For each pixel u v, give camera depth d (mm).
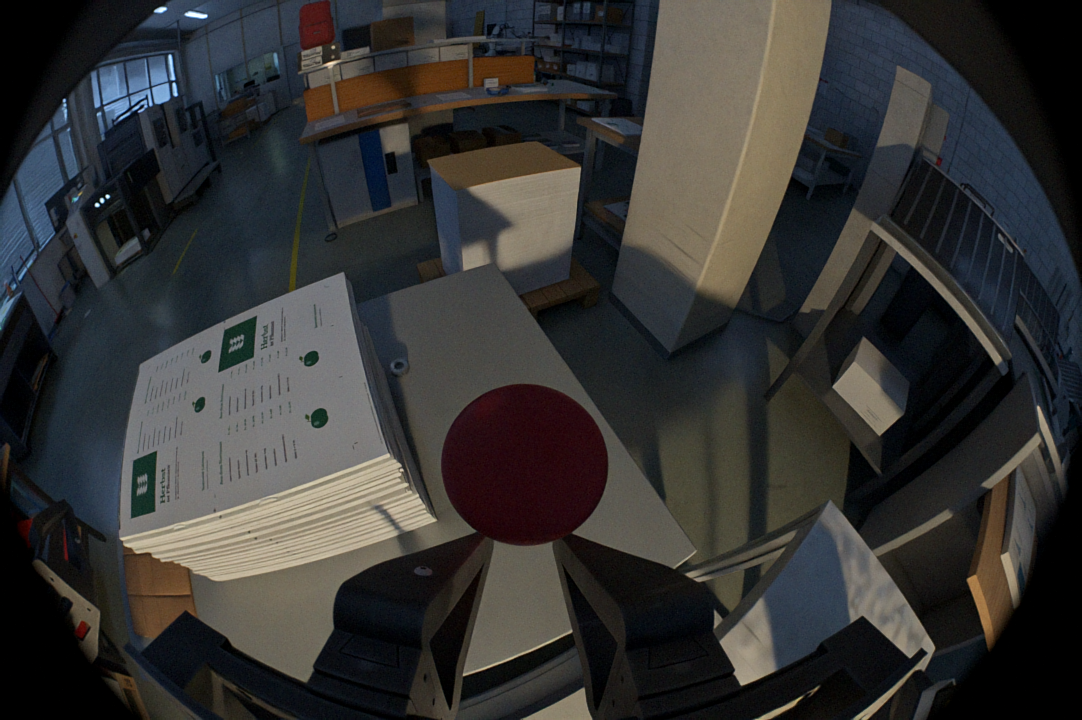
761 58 641
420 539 298
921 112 612
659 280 1407
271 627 195
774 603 273
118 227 2021
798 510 1006
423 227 2237
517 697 545
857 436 958
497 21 6417
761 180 984
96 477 677
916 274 1421
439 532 306
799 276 2090
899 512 644
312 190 2781
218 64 5435
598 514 326
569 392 431
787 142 917
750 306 1821
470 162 1284
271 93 6806
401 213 2378
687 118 975
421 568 69
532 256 1483
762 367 1511
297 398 224
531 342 484
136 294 1748
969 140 1720
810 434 1240
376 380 331
